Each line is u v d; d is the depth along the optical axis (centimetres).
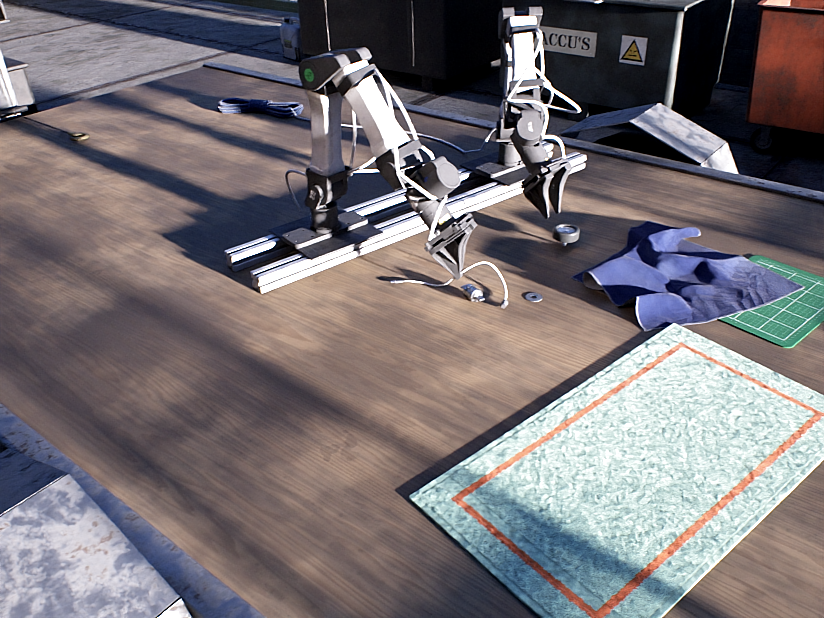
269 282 159.4
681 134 217.5
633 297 145.2
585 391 127.0
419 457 115.3
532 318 147.3
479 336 142.6
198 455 117.3
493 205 192.8
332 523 104.7
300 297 156.9
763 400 123.5
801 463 111.1
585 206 190.5
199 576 96.4
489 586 95.1
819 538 99.9
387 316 149.6
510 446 116.1
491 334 143.1
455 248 149.6
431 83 456.1
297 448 117.9
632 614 90.6
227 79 304.3
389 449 117.0
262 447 118.4
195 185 210.5
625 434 117.6
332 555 100.0
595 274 153.4
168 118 263.1
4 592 88.7
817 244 169.4
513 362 135.3
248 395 129.6
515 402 125.7
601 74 378.8
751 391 125.6
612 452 114.3
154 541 101.5
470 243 175.2
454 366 134.8
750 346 137.1
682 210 186.7
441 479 110.7
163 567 97.8
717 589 93.7
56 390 132.5
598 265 155.7
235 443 119.3
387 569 97.8
